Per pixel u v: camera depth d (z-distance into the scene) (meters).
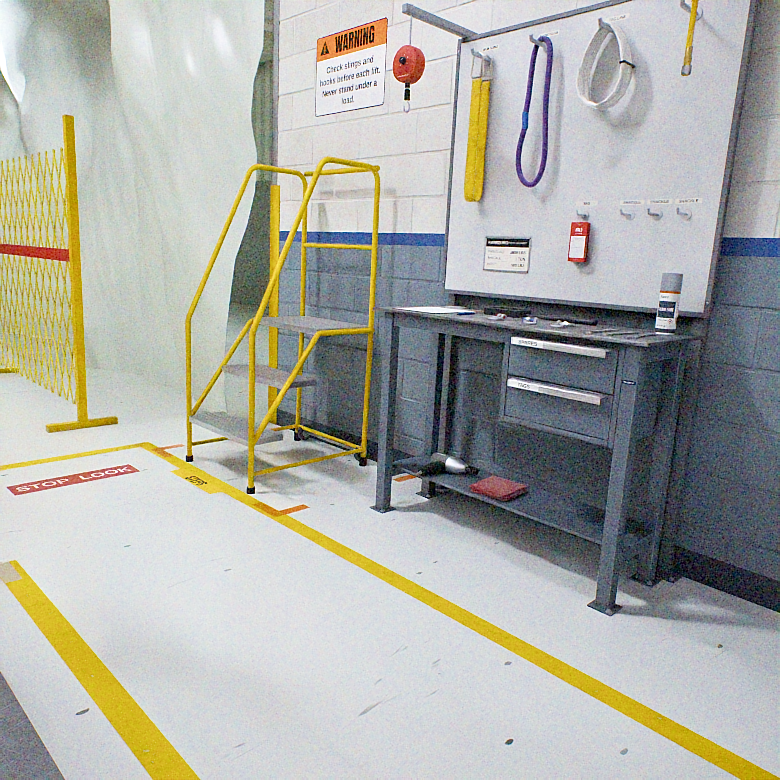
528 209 2.682
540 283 2.678
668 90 2.243
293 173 3.596
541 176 2.579
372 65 3.320
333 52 3.516
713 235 2.187
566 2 2.545
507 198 2.749
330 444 3.895
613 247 2.439
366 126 3.399
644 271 2.366
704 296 2.228
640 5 2.281
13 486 3.001
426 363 3.275
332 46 3.517
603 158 2.432
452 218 2.970
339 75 3.502
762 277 2.157
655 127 2.286
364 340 3.583
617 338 2.026
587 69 2.404
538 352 2.260
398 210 3.298
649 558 2.363
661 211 2.301
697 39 2.162
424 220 3.181
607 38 2.376
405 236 3.282
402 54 2.605
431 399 3.046
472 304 3.027
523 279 2.734
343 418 3.782
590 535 2.277
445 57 2.992
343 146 3.540
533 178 2.651
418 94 3.125
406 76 2.602
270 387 4.277
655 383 2.234
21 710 1.430
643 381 2.045
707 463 2.344
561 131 2.542
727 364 2.264
